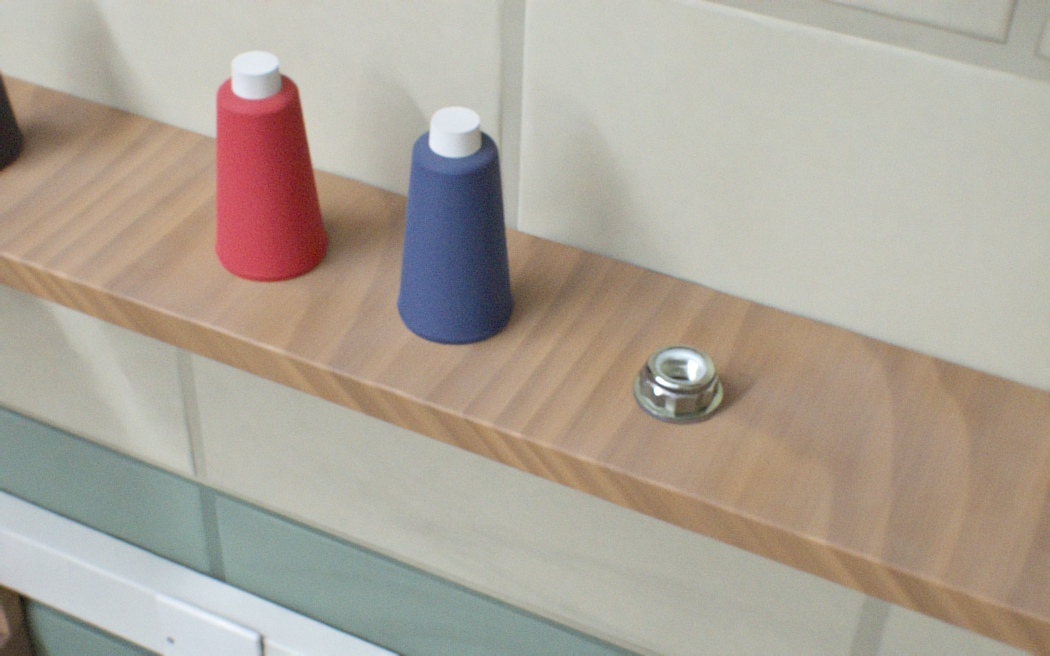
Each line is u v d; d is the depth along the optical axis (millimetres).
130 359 1026
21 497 1188
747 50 692
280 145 729
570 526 929
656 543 905
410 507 986
